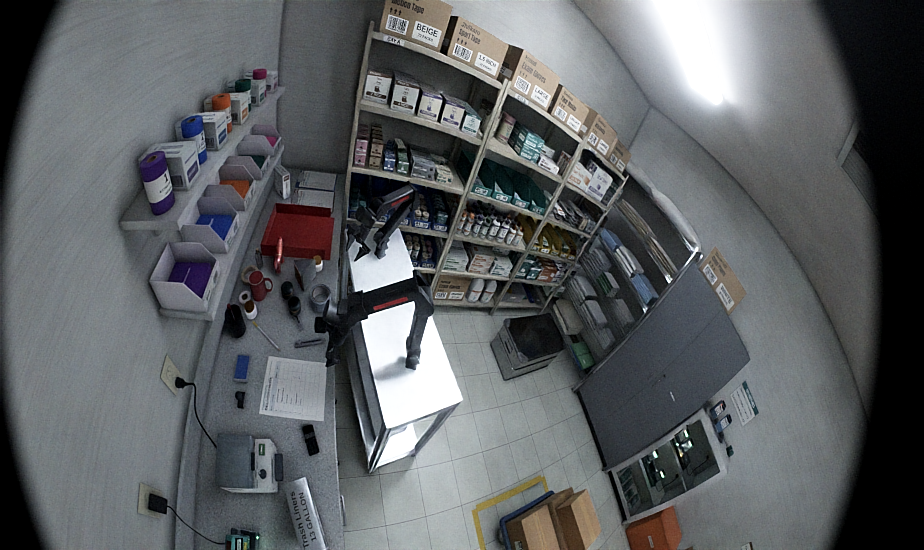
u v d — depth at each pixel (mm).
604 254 2585
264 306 1006
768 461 658
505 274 2545
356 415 1743
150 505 266
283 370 892
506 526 1415
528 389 2472
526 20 1386
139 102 244
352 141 1325
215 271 565
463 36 1120
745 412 996
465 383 2261
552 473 1975
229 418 686
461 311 2777
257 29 774
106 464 161
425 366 1143
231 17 530
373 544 1266
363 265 1359
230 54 621
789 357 636
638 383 1882
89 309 172
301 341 986
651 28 819
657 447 1607
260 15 751
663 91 1382
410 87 1236
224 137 532
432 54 1121
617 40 1327
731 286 1106
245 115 646
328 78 1391
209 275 565
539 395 2474
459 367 2341
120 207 254
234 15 545
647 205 2165
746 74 364
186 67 389
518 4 1301
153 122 317
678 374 1496
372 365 1047
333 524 659
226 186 695
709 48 487
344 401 1767
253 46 794
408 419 968
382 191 2004
